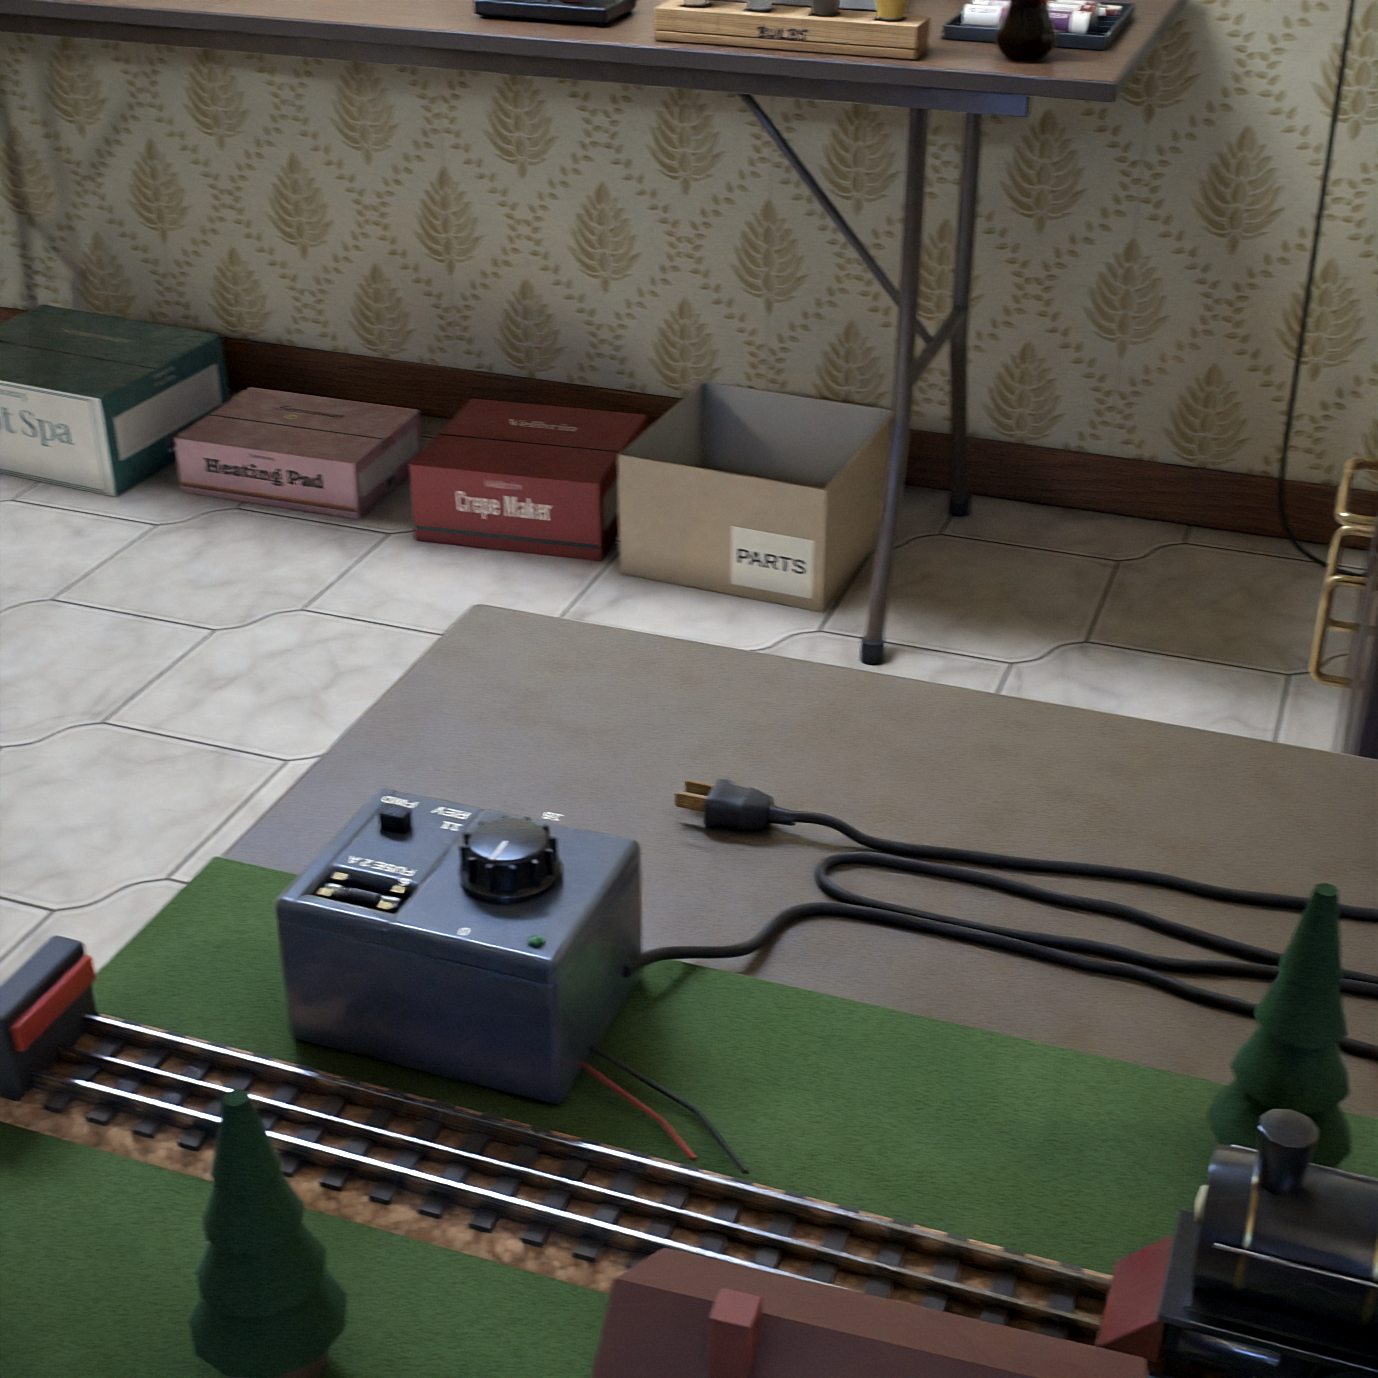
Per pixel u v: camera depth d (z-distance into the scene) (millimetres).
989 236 2794
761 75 2236
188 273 3302
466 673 1081
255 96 3099
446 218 3083
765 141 2843
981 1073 777
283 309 3270
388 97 3019
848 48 2140
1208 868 919
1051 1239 700
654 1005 814
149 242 3300
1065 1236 701
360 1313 671
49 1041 768
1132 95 2635
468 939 738
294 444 2927
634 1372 553
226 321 3321
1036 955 859
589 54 2217
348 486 2887
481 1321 668
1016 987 843
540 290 3085
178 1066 774
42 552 2817
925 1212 712
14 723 2403
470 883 762
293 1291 617
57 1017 764
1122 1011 828
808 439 2872
